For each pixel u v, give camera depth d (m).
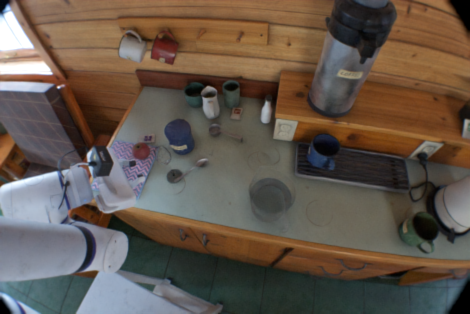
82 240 0.427
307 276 1.404
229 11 0.704
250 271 1.439
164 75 0.967
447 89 0.738
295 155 0.823
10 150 1.290
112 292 0.686
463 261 0.592
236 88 0.930
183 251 1.521
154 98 1.007
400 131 0.684
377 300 1.297
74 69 1.062
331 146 0.763
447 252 0.616
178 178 0.791
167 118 0.943
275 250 0.865
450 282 1.285
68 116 1.110
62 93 1.046
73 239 0.403
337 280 1.379
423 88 0.767
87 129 1.212
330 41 0.553
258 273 1.431
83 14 0.793
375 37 0.462
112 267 0.509
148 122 0.937
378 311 1.264
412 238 0.604
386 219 0.687
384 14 0.443
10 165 1.332
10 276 0.271
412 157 0.774
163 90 1.030
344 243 0.660
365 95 0.766
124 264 1.488
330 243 0.663
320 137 0.755
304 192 0.750
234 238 0.825
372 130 0.708
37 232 0.330
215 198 0.753
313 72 0.831
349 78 0.586
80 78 1.111
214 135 0.872
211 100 0.845
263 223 0.704
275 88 0.908
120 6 0.748
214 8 0.704
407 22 0.599
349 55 0.534
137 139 0.894
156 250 1.531
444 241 0.634
